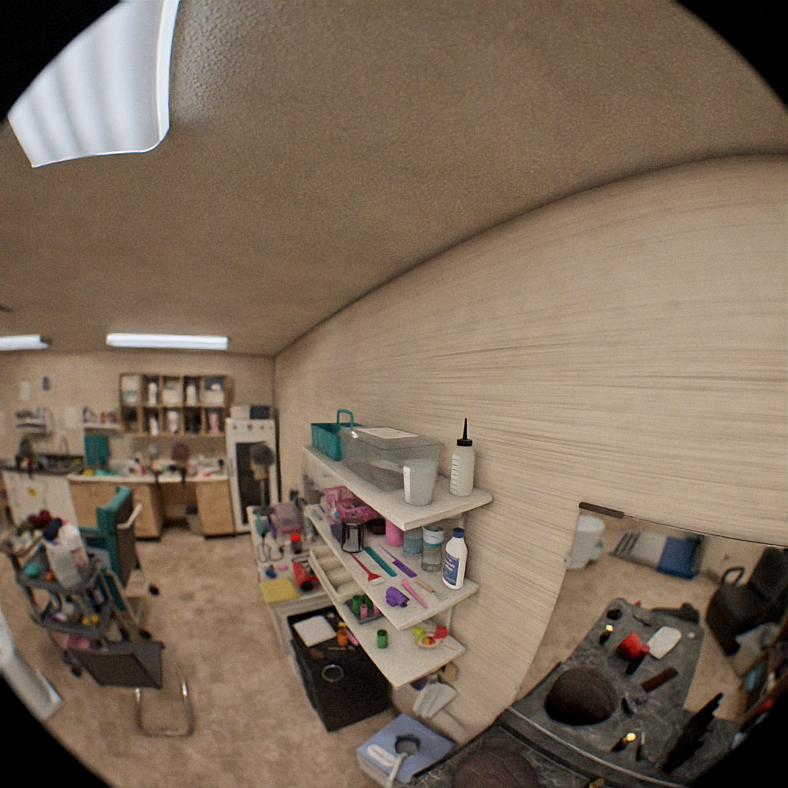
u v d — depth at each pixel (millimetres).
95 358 2236
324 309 1486
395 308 1036
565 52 125
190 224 537
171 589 1697
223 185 424
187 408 3038
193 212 490
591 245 426
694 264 261
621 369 402
